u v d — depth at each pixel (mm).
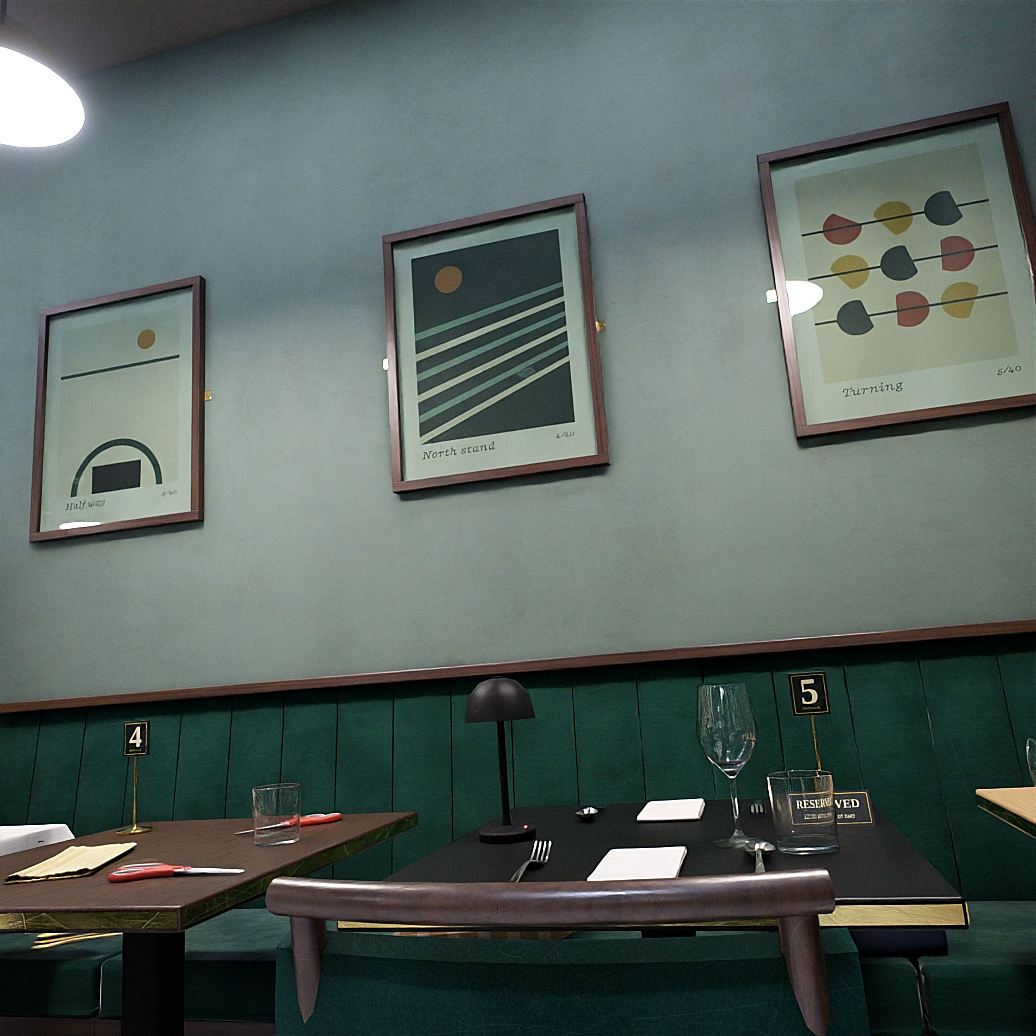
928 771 1889
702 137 2382
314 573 2452
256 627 2470
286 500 2519
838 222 2225
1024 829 1202
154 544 2611
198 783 2346
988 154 2156
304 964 603
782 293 2213
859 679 1984
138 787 2393
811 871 519
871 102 2274
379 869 2150
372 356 2531
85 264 2884
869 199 2214
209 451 2620
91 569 2655
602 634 2206
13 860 1447
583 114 2493
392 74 2696
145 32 2878
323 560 2452
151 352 2728
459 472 2376
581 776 2087
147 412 2690
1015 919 1649
